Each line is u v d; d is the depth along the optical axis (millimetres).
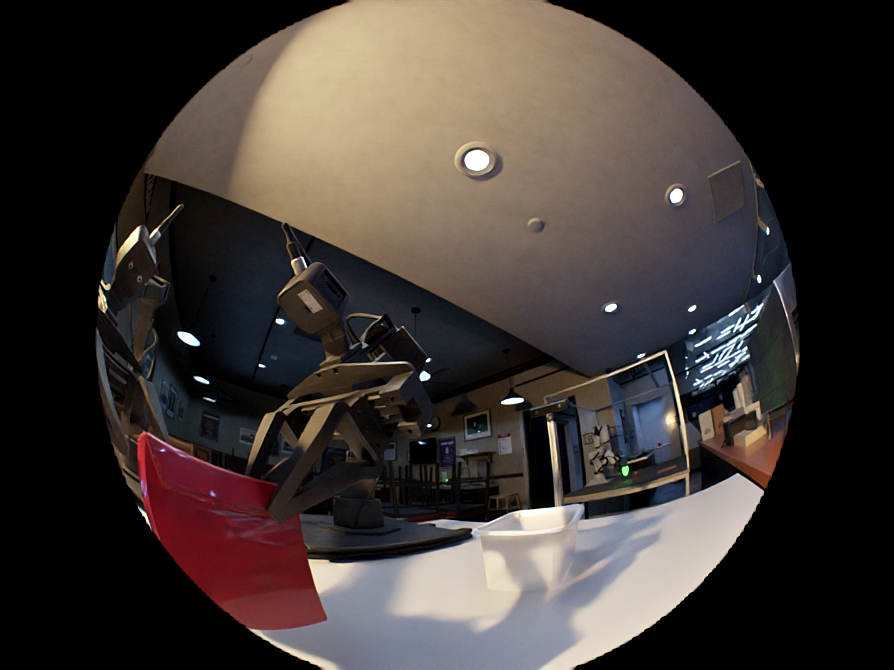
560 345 2746
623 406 5094
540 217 1348
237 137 705
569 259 1634
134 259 84
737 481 239
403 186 1170
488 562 275
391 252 1561
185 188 1196
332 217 1286
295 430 186
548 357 4474
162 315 1945
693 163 786
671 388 7266
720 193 858
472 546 510
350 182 1113
